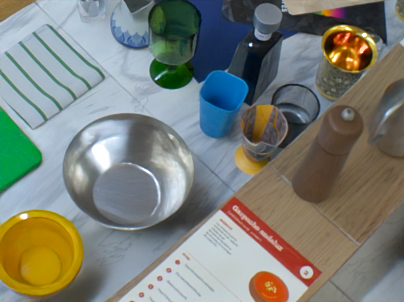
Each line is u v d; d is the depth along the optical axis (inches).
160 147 41.45
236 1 50.82
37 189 41.18
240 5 50.60
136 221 40.03
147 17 46.47
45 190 41.16
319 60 47.87
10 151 42.22
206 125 42.82
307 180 34.15
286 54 48.13
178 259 33.23
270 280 32.57
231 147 43.40
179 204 37.89
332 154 31.97
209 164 42.61
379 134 36.66
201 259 33.25
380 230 39.84
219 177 42.10
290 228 34.44
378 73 40.75
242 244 33.78
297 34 49.28
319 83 45.16
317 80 45.39
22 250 37.75
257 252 33.51
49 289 34.31
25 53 47.15
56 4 50.35
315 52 48.30
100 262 38.40
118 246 39.06
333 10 50.57
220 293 32.14
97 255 38.67
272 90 46.20
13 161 41.79
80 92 45.29
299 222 34.65
